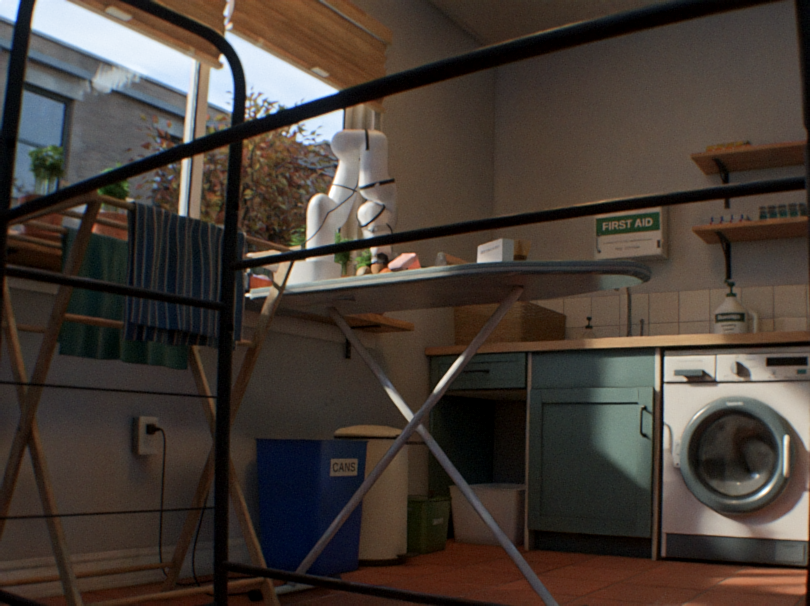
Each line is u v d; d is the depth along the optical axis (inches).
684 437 126.99
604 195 162.09
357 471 114.42
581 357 137.83
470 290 84.57
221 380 62.63
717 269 150.15
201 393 85.43
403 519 123.25
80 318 64.90
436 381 151.35
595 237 157.89
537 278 77.67
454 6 154.49
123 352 77.25
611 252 156.11
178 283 67.98
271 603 79.46
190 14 100.54
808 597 20.96
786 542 120.14
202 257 70.17
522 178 171.63
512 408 171.17
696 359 127.86
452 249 160.80
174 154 37.01
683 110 154.01
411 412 90.29
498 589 102.55
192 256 69.79
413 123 148.89
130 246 65.14
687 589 103.24
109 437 94.65
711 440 142.81
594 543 138.04
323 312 100.42
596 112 163.37
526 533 141.95
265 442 111.76
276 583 102.54
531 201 170.39
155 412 100.57
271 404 118.46
